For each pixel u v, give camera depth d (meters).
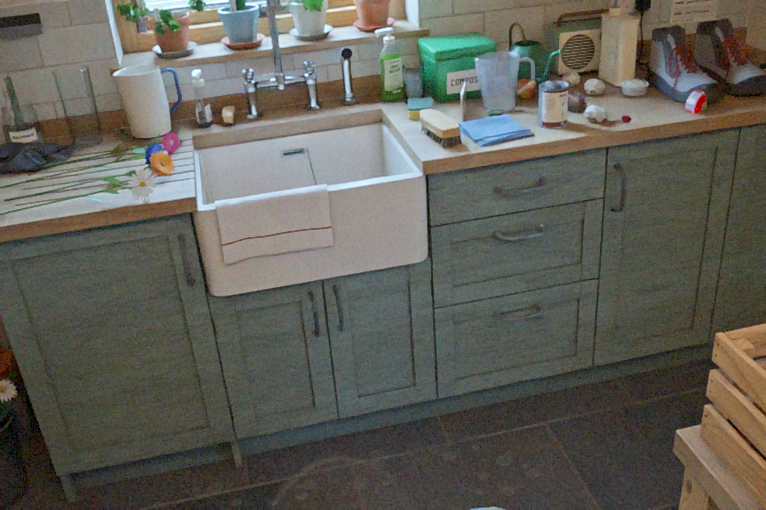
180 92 2.309
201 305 2.069
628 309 2.410
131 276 1.997
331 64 2.455
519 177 2.111
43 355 2.040
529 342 2.381
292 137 2.340
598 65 2.515
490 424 2.453
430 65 2.343
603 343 2.438
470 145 2.056
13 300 1.946
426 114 2.135
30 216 1.857
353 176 2.437
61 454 2.178
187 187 1.943
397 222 2.057
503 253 2.217
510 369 2.401
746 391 0.965
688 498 1.130
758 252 2.426
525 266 2.253
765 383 0.926
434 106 2.354
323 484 2.280
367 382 2.312
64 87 2.307
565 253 2.264
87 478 2.312
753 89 2.207
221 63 2.378
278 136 2.337
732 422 1.006
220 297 2.071
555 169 2.124
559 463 2.286
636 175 2.200
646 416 2.434
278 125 2.322
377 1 2.401
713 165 2.244
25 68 2.259
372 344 2.255
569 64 2.493
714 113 2.140
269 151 2.343
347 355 2.243
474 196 2.106
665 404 2.476
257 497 2.252
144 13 2.352
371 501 2.209
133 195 1.923
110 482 2.337
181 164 2.083
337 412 2.327
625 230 2.276
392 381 2.330
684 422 2.398
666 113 2.165
